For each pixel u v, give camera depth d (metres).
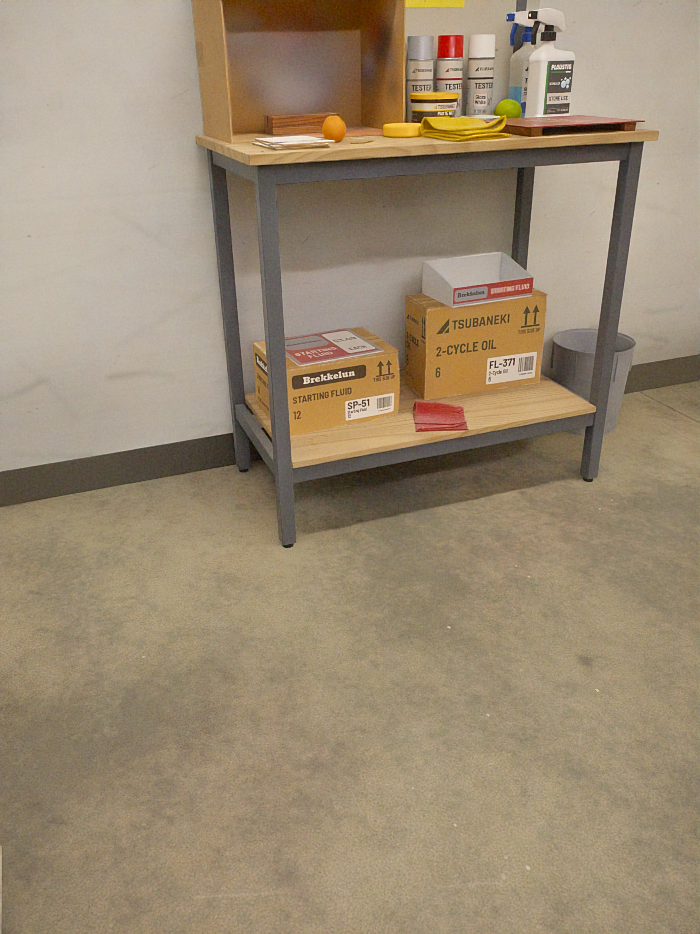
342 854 1.169
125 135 1.847
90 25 1.732
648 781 1.275
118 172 1.874
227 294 2.022
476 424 1.975
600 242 2.438
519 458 2.306
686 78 2.307
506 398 2.121
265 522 2.013
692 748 1.334
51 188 1.838
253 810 1.240
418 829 1.204
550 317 2.488
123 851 1.180
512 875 1.134
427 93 1.891
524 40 1.995
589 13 2.121
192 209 1.969
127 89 1.809
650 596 1.709
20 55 1.710
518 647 1.570
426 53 1.901
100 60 1.766
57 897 1.117
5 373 1.974
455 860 1.156
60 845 1.191
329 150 1.522
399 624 1.641
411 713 1.417
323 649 1.575
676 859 1.151
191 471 2.264
